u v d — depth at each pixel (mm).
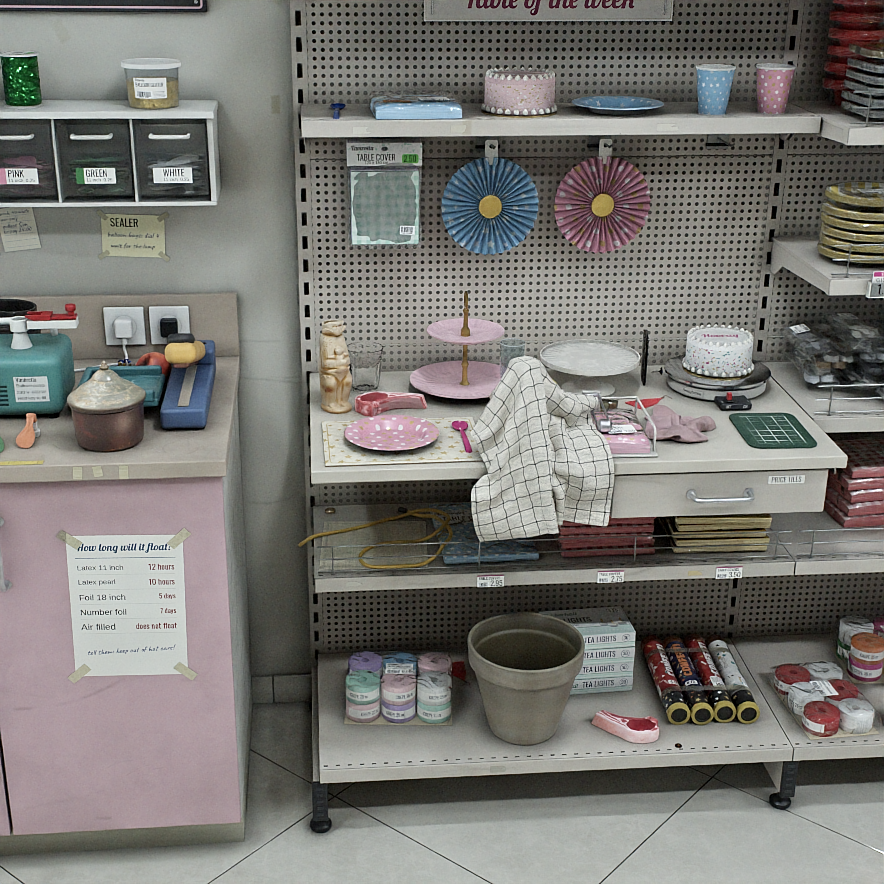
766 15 2727
